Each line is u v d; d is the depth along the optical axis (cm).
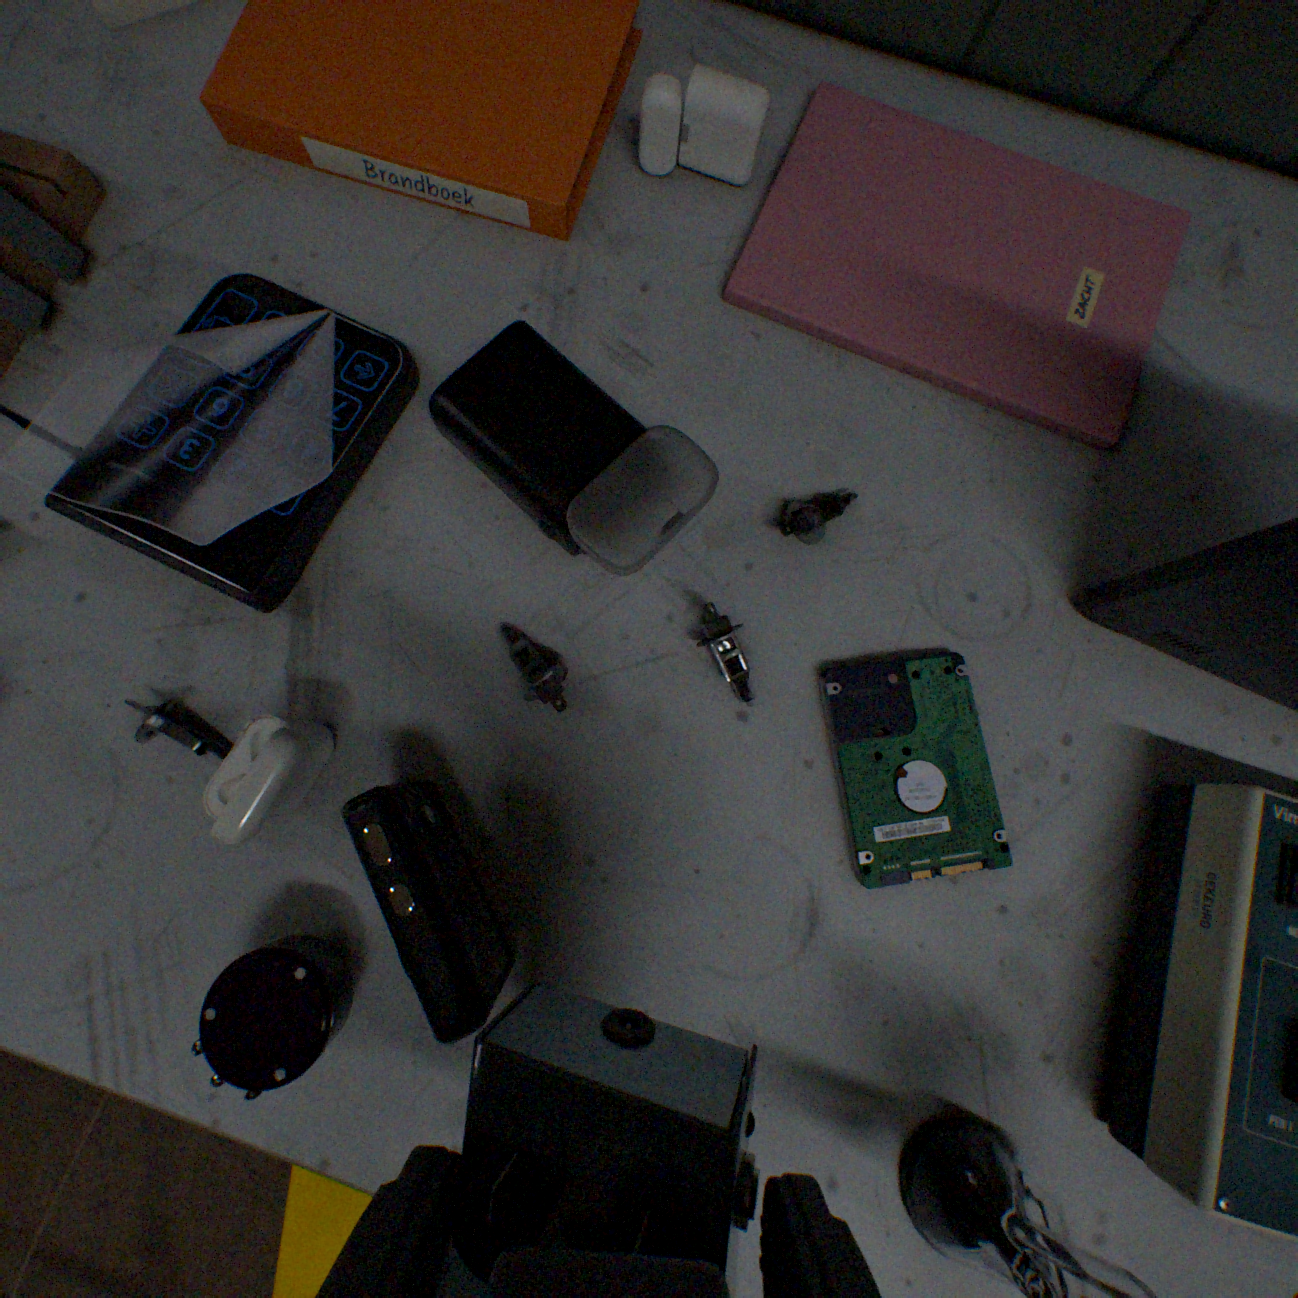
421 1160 13.2
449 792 27.4
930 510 30.6
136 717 25.7
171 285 31.7
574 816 27.3
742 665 27.8
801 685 28.7
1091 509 30.9
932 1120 25.4
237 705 27.8
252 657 28.2
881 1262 24.5
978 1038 26.1
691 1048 15.2
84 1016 25.3
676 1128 12.7
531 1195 13.1
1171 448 31.6
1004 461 31.2
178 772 27.2
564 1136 13.6
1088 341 31.5
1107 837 27.8
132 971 25.6
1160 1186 25.3
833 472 30.8
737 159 32.0
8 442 29.8
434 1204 12.3
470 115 31.6
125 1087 24.8
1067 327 31.7
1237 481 31.4
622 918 26.6
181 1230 88.3
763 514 30.3
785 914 26.8
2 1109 90.5
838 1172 25.0
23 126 33.2
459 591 29.1
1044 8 32.4
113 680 27.9
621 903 26.7
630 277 32.6
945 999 26.3
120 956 25.7
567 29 32.8
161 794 27.0
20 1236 87.6
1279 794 23.7
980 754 27.5
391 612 28.8
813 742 28.3
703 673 28.7
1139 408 32.0
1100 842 27.8
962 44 34.8
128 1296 86.7
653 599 29.3
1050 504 30.9
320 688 28.1
